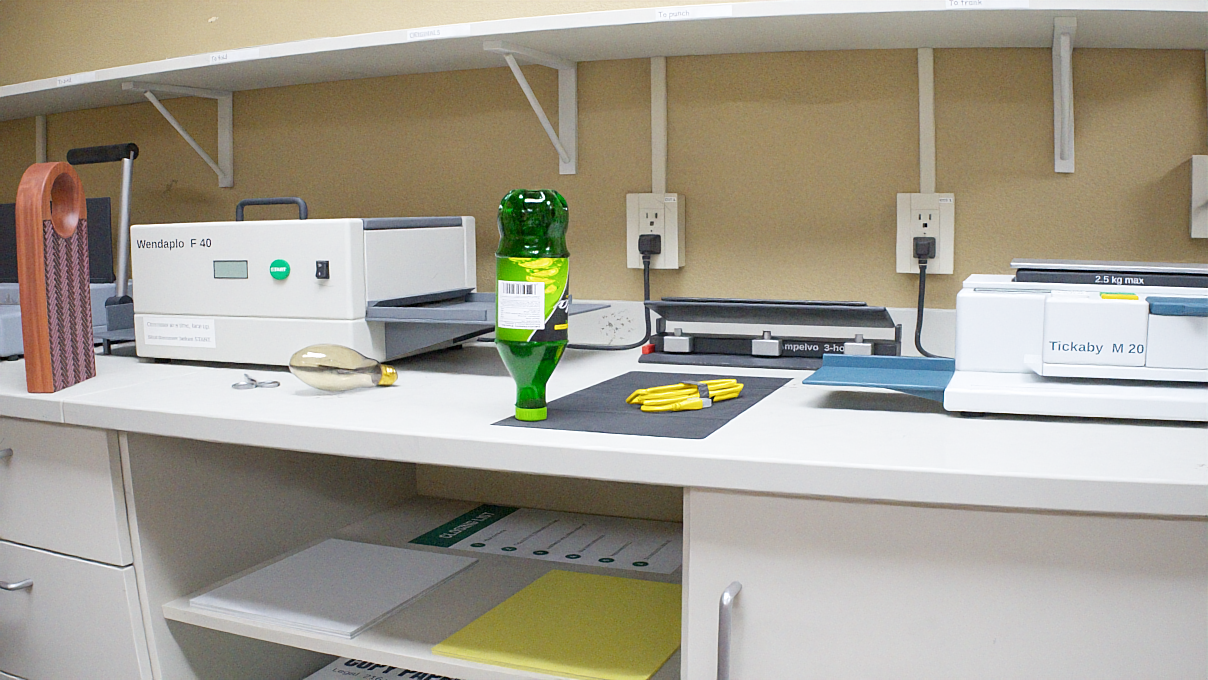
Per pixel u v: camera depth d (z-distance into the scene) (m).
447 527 1.508
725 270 1.477
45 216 1.106
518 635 1.092
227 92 1.718
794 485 0.816
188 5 1.744
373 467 1.571
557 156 1.541
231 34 1.718
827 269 1.427
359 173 1.662
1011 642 0.795
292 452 1.394
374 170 1.651
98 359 1.411
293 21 1.670
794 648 0.860
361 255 1.247
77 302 1.201
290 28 1.674
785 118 1.417
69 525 1.150
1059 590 0.776
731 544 0.867
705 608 0.883
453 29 1.274
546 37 1.286
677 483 0.850
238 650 1.293
